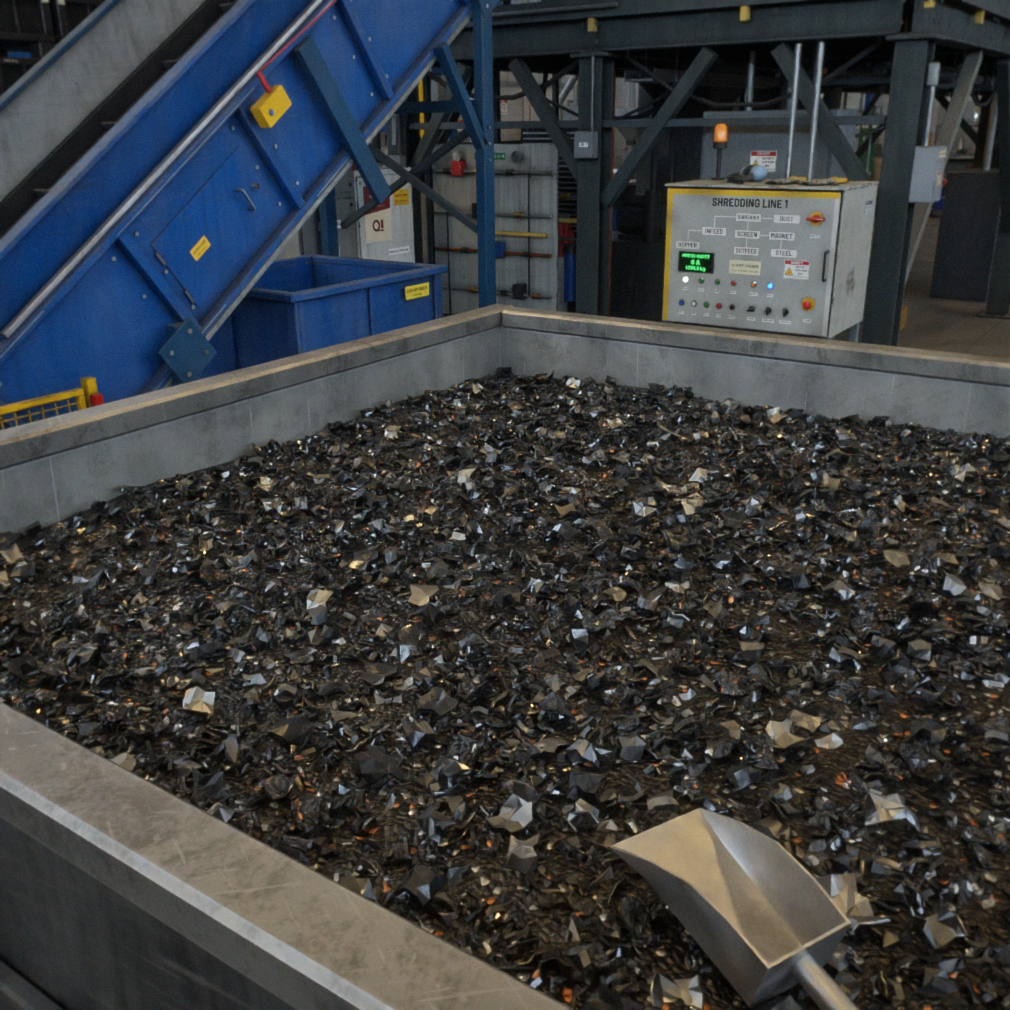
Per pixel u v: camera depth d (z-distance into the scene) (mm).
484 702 1405
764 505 2067
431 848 1139
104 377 3822
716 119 5816
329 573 1790
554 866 1100
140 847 869
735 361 2935
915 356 2636
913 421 2696
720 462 2264
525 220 6912
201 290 4108
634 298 7668
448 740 1323
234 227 4185
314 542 1980
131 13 4685
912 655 1476
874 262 5497
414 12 4828
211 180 4046
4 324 3530
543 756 1281
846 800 1188
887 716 1355
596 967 965
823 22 5354
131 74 4762
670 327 3024
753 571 1758
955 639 1513
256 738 1343
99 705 1409
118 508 2092
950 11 5565
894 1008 931
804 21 5406
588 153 6209
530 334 3318
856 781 1209
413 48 4870
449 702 1374
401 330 3031
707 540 1894
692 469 2305
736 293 5225
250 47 4141
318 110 4448
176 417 2348
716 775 1234
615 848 1034
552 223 6798
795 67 5304
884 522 1950
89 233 3728
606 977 961
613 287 7742
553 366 3303
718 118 5807
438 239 7383
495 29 6472
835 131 5450
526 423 2664
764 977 878
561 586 1684
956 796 1188
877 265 5493
